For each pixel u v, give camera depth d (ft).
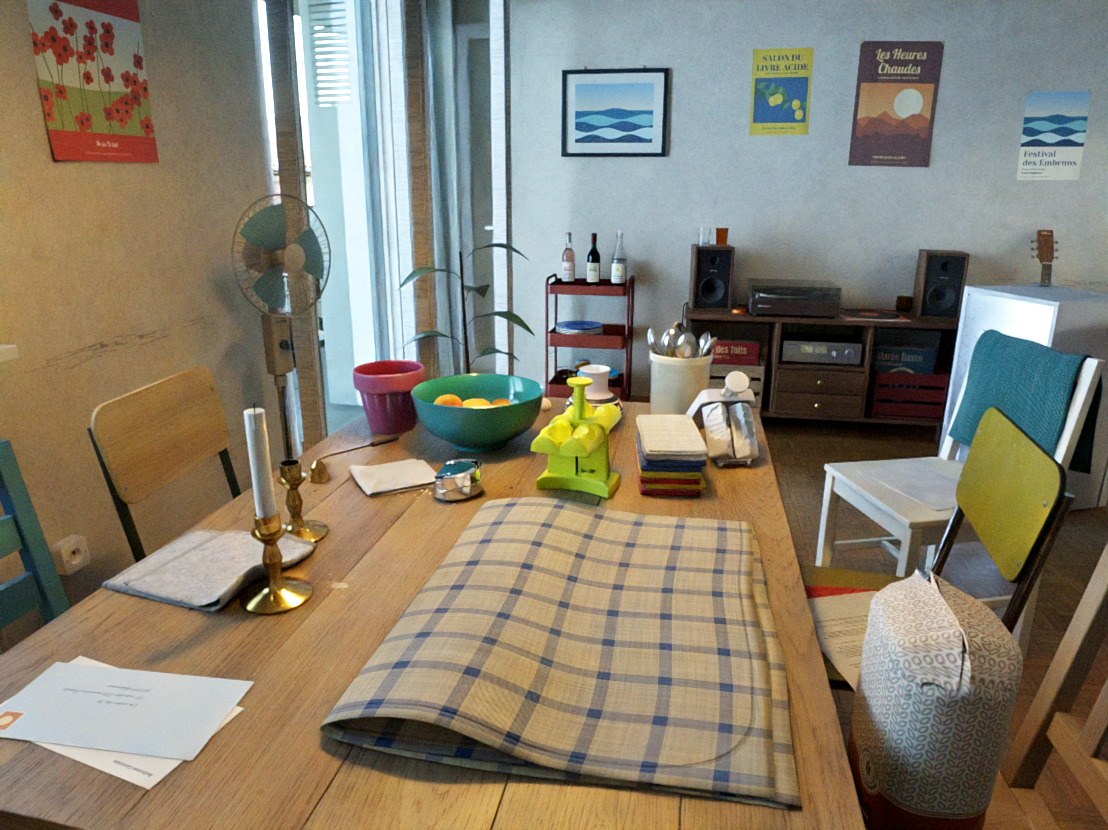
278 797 1.930
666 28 12.471
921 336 13.159
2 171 5.524
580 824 1.858
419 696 2.138
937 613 2.254
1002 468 4.149
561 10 12.683
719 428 4.320
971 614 2.257
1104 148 11.780
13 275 5.690
